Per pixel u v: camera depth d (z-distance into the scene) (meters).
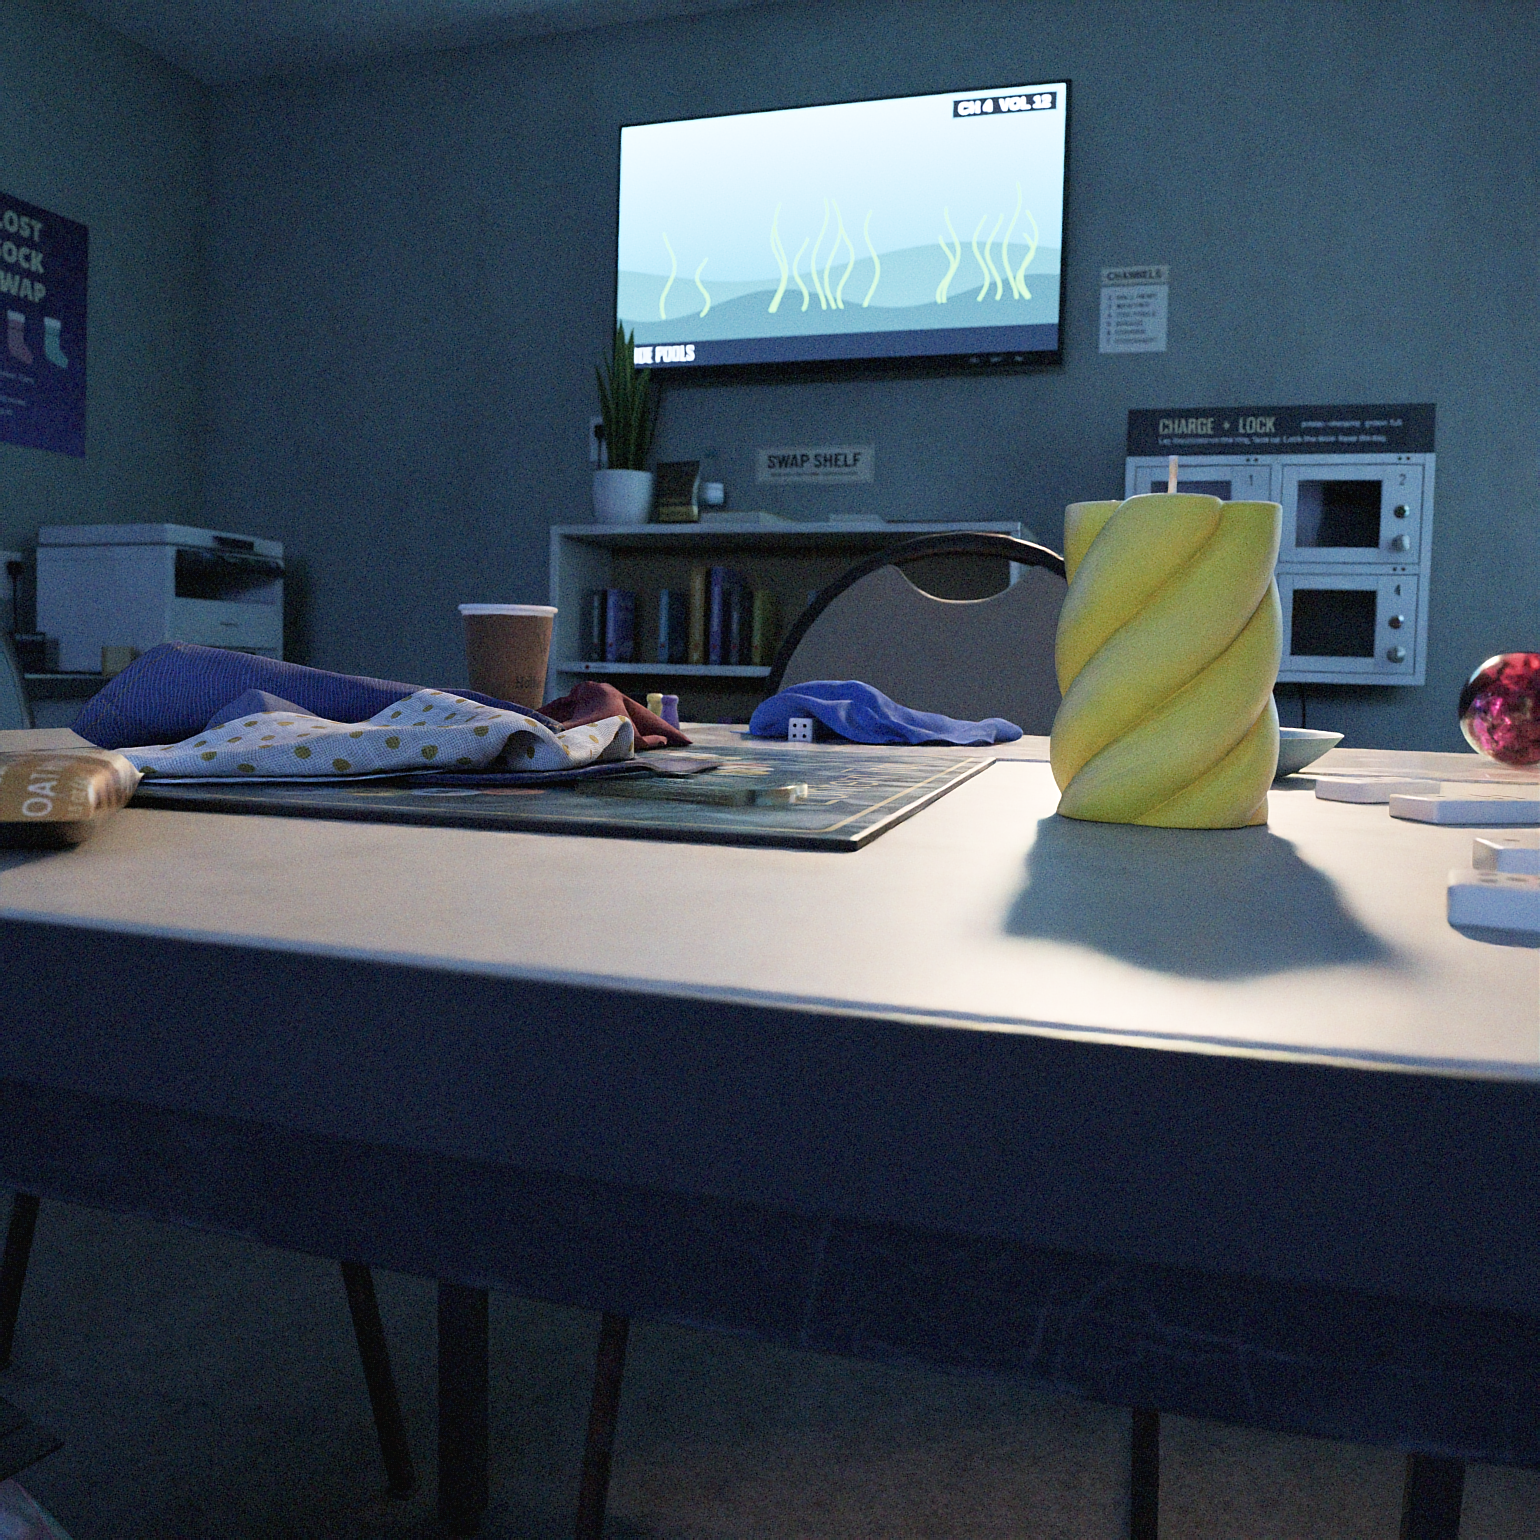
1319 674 2.685
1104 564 0.405
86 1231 1.784
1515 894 0.238
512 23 3.386
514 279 3.500
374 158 3.613
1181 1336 0.206
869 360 3.120
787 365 3.181
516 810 0.371
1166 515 0.394
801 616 1.445
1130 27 2.994
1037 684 1.364
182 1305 1.589
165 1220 0.267
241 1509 1.201
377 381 3.643
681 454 3.381
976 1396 1.445
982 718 1.373
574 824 0.346
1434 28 2.800
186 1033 0.207
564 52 3.425
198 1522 1.179
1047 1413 1.412
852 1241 0.222
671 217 3.251
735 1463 1.308
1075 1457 1.330
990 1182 0.169
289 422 3.737
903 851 0.331
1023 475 3.123
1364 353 2.882
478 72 3.504
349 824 0.354
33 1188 0.278
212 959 0.204
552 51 3.436
